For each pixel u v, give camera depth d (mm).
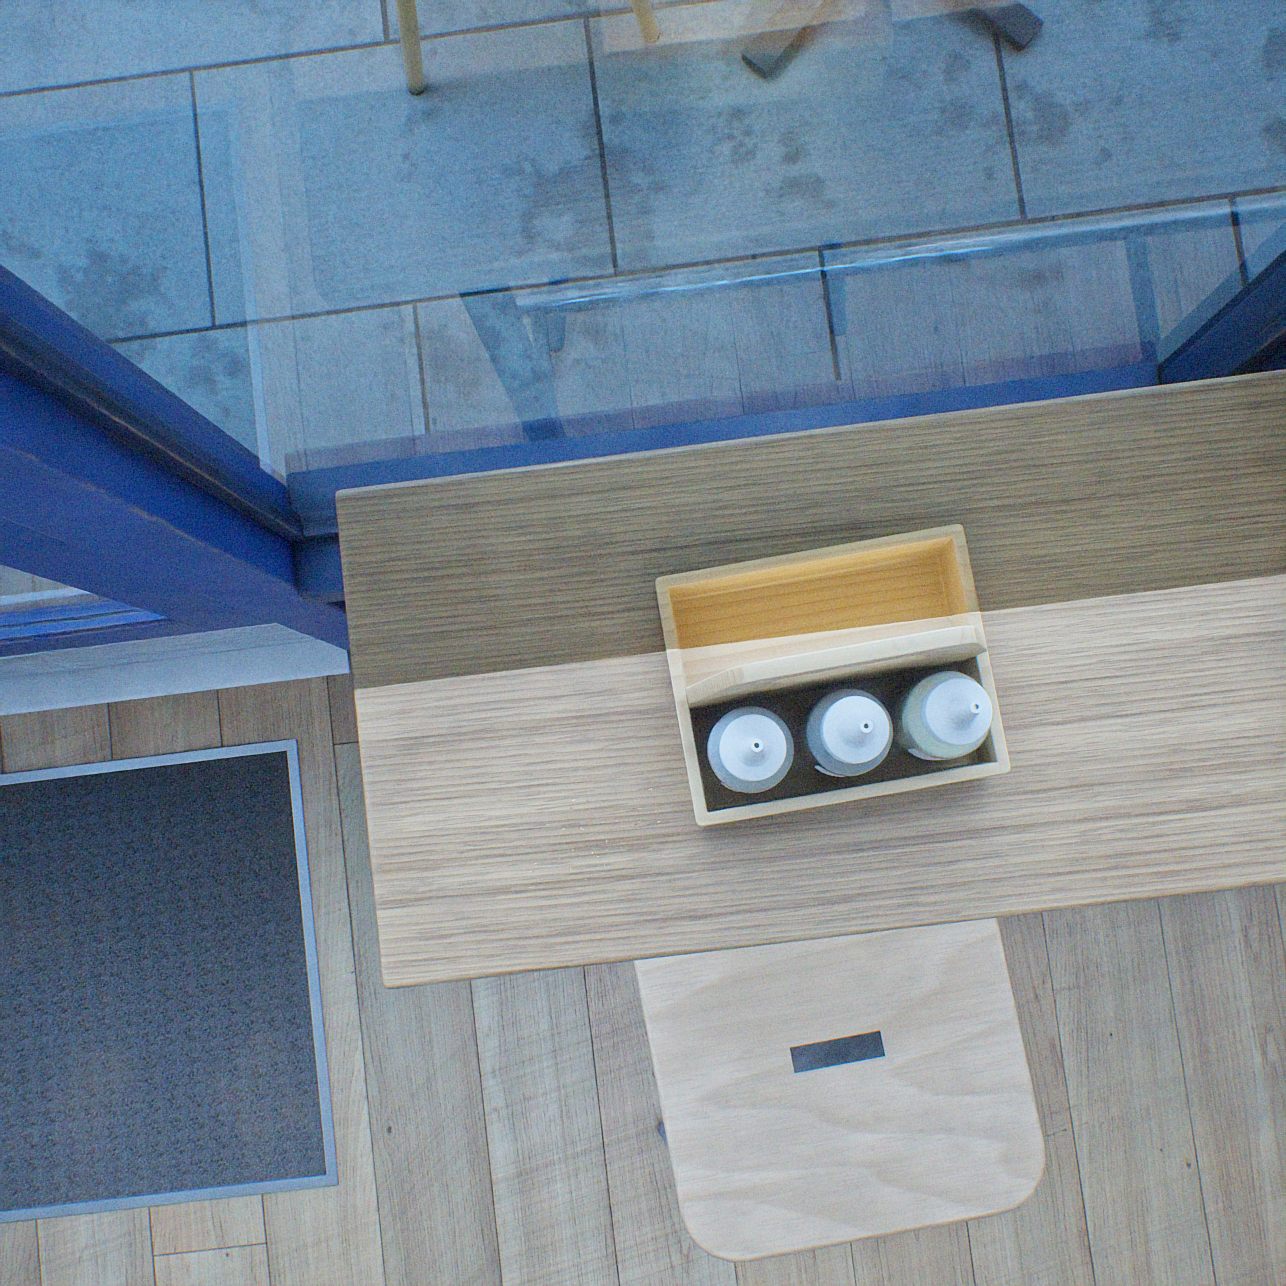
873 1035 1202
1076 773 931
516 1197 1920
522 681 951
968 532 949
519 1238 1915
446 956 935
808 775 930
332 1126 1935
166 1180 1937
